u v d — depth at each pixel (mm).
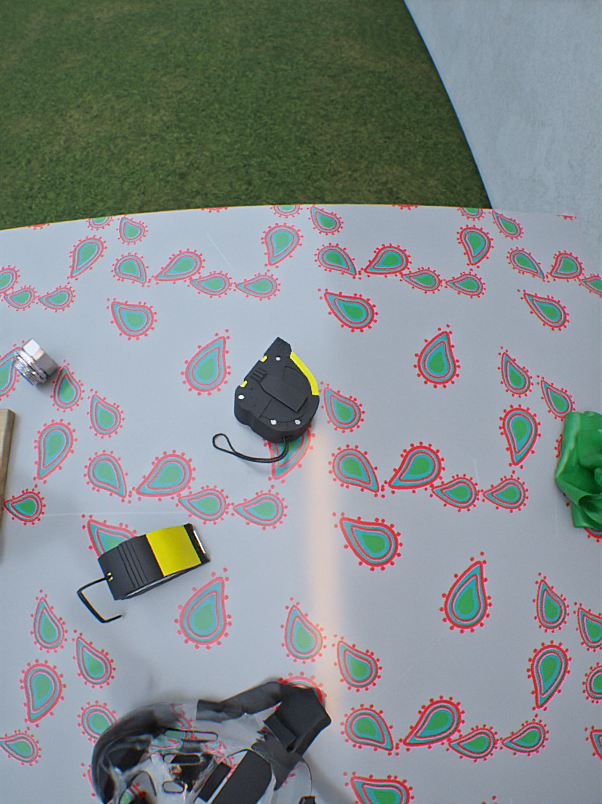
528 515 471
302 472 492
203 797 362
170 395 525
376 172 1595
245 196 1546
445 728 389
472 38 1469
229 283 581
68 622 429
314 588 447
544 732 380
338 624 433
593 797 344
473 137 1620
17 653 413
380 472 492
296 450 501
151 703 400
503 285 583
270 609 439
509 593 440
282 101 1760
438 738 385
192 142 1662
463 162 1630
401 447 502
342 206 631
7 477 486
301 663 419
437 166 1616
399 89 1808
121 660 416
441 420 513
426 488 485
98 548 460
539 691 398
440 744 383
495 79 1361
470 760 374
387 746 384
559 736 377
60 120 1756
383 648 423
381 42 1974
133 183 1582
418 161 1624
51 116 1772
